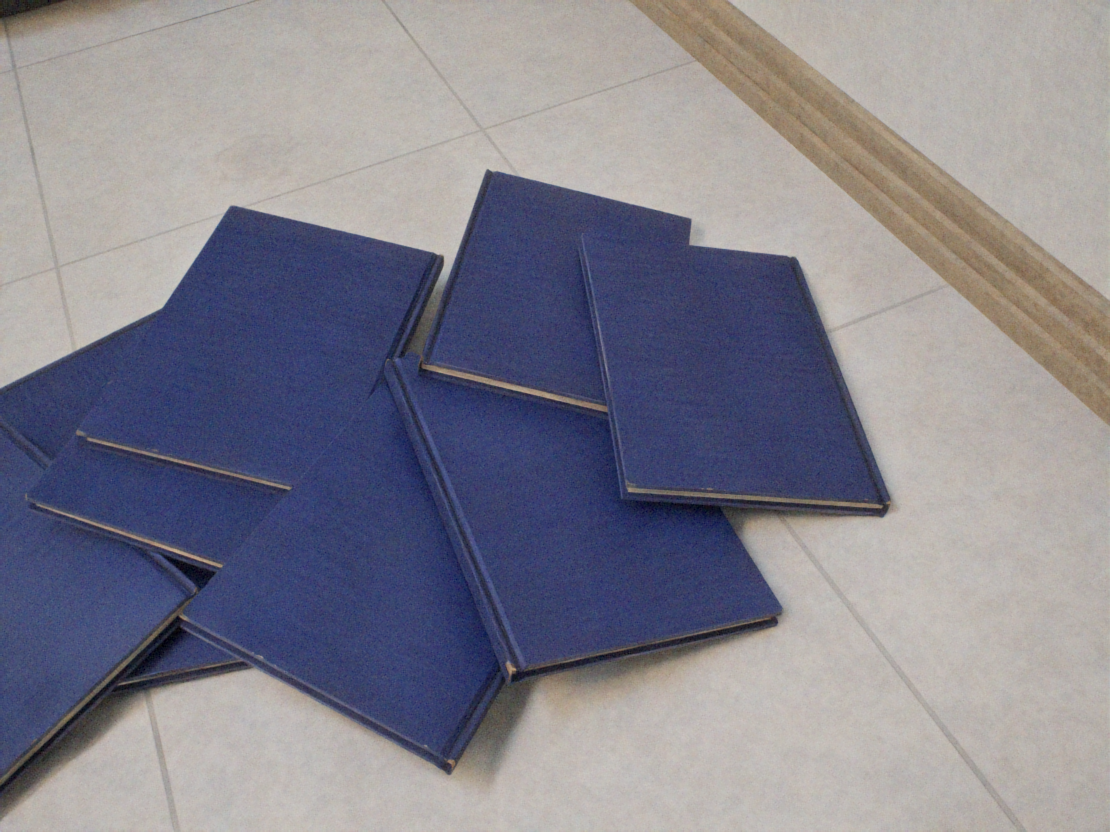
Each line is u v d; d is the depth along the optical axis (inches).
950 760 18.75
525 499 21.28
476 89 34.76
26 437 24.57
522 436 22.48
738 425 22.66
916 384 24.60
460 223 30.16
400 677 19.21
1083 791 18.18
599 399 23.05
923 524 22.05
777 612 20.48
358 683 19.01
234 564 20.10
